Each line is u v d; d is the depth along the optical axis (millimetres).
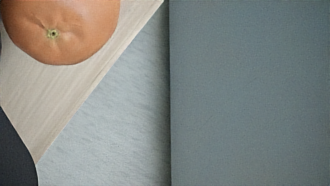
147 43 935
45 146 391
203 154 669
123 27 326
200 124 712
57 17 261
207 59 785
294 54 594
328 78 522
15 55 338
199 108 736
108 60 342
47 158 626
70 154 653
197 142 696
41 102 364
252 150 581
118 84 807
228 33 764
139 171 709
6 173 72
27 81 352
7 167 73
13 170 75
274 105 584
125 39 332
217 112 687
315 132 503
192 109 752
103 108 749
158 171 732
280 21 653
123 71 837
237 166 592
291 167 510
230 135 635
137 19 322
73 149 662
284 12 655
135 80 841
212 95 720
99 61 342
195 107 747
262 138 575
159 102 841
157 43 956
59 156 640
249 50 688
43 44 271
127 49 885
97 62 343
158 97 848
